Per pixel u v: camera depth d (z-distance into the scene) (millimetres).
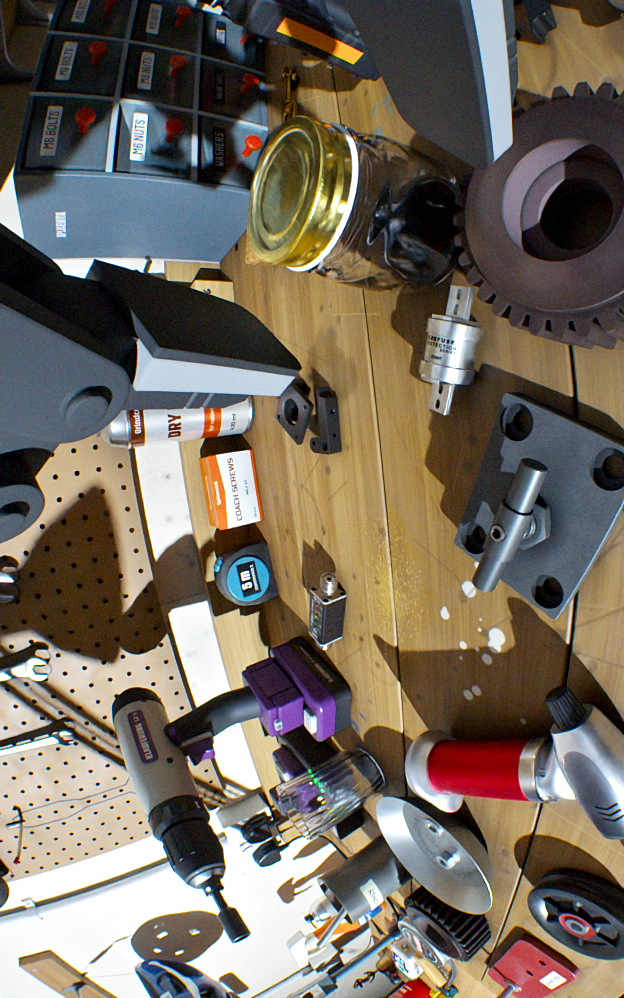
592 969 145
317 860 636
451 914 249
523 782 161
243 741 534
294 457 368
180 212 313
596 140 85
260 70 292
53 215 252
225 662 491
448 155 173
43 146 190
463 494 218
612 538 152
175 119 234
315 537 363
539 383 169
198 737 310
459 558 228
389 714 317
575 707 152
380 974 864
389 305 236
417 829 294
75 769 357
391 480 266
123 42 202
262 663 394
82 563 379
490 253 129
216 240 387
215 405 67
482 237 130
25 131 178
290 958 598
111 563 400
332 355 293
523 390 176
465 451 212
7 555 326
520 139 105
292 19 106
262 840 484
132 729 289
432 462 233
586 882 155
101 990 306
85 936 329
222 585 422
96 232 304
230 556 430
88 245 323
